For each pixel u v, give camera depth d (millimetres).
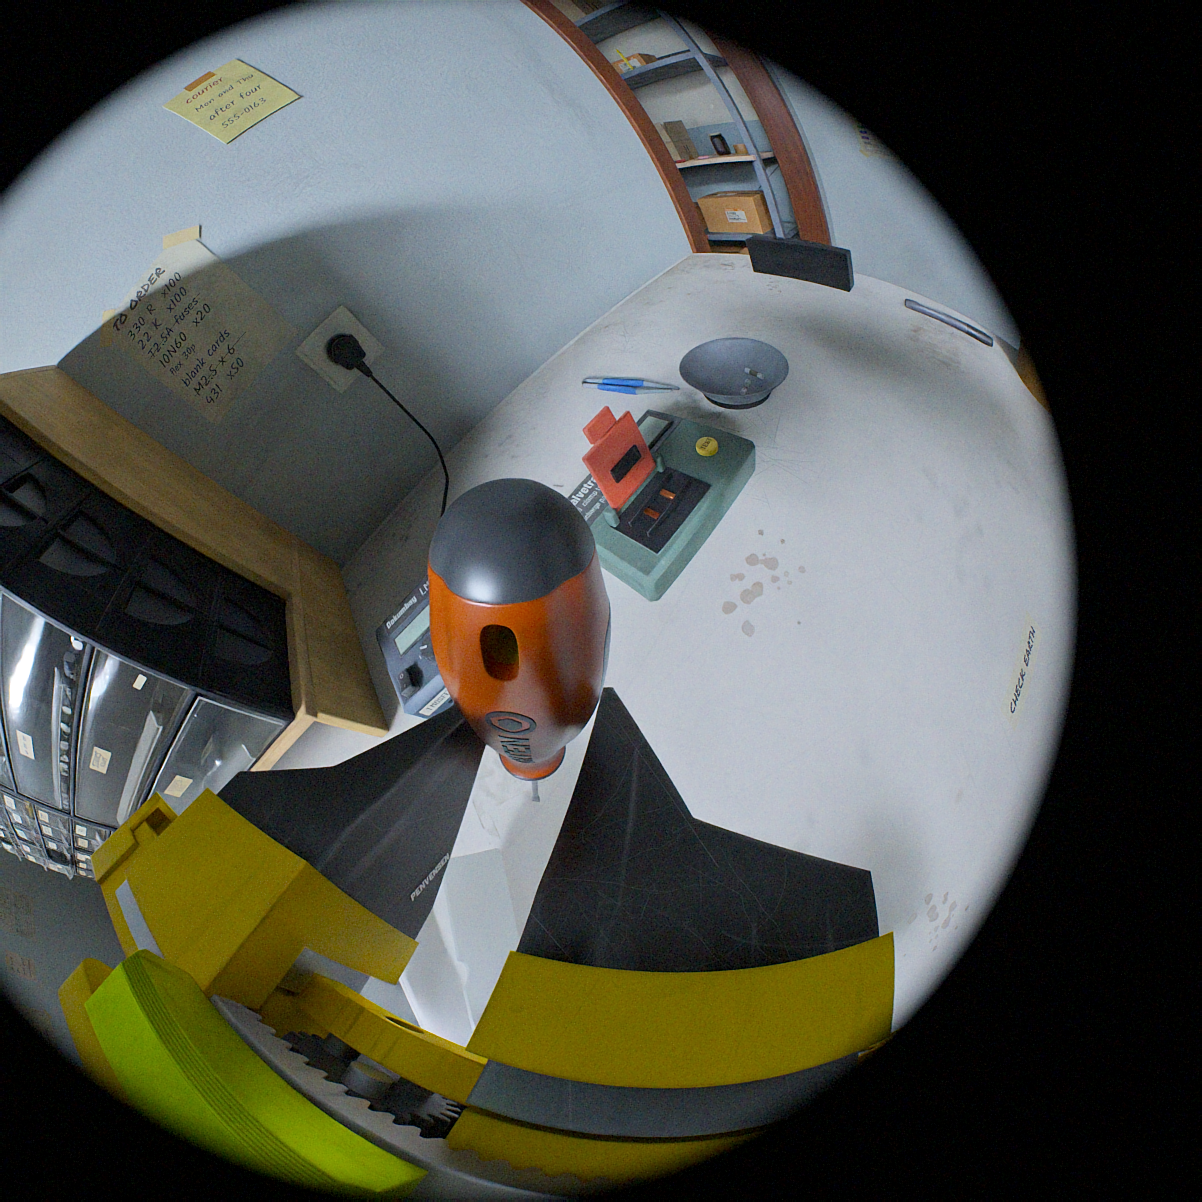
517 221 302
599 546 214
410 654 257
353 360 326
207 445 330
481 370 428
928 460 91
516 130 197
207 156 104
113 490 195
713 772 143
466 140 200
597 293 407
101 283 142
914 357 92
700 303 300
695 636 182
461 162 224
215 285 225
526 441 368
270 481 396
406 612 282
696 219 332
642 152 233
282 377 330
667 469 204
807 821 97
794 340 197
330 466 422
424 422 443
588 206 304
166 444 302
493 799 211
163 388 264
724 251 905
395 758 62
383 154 191
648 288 384
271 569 336
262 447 367
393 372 385
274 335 295
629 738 53
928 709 68
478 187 256
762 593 165
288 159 156
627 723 58
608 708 66
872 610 112
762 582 167
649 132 192
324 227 237
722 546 192
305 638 299
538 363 452
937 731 59
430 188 242
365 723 275
